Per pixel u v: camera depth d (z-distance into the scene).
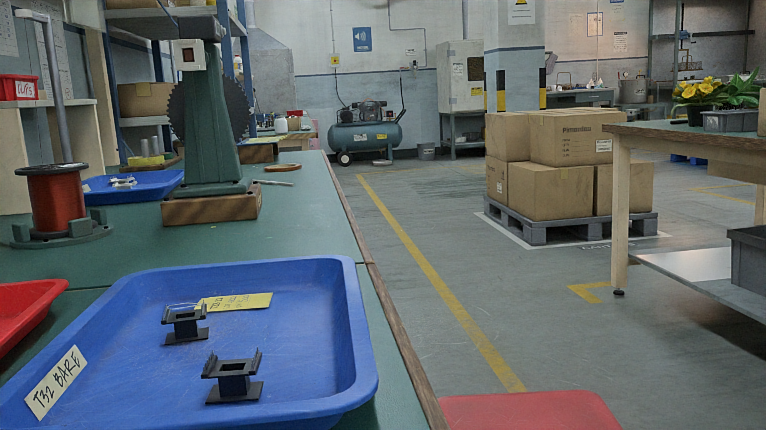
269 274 0.617
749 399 1.773
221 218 0.982
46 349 0.427
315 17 8.000
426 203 5.053
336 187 1.278
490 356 2.149
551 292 2.762
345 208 1.041
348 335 0.433
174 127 1.059
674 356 2.069
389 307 0.556
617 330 2.308
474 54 7.531
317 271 0.620
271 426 0.341
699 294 2.631
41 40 1.642
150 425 0.318
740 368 1.959
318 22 8.017
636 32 8.608
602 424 0.870
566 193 3.539
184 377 0.434
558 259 3.263
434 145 8.034
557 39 8.478
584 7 8.444
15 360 0.486
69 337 0.447
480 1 8.242
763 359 2.011
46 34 0.937
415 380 0.414
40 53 1.629
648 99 8.133
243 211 0.984
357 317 0.453
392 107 8.353
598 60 8.611
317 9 7.985
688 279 2.264
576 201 3.558
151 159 1.828
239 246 0.817
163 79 2.854
